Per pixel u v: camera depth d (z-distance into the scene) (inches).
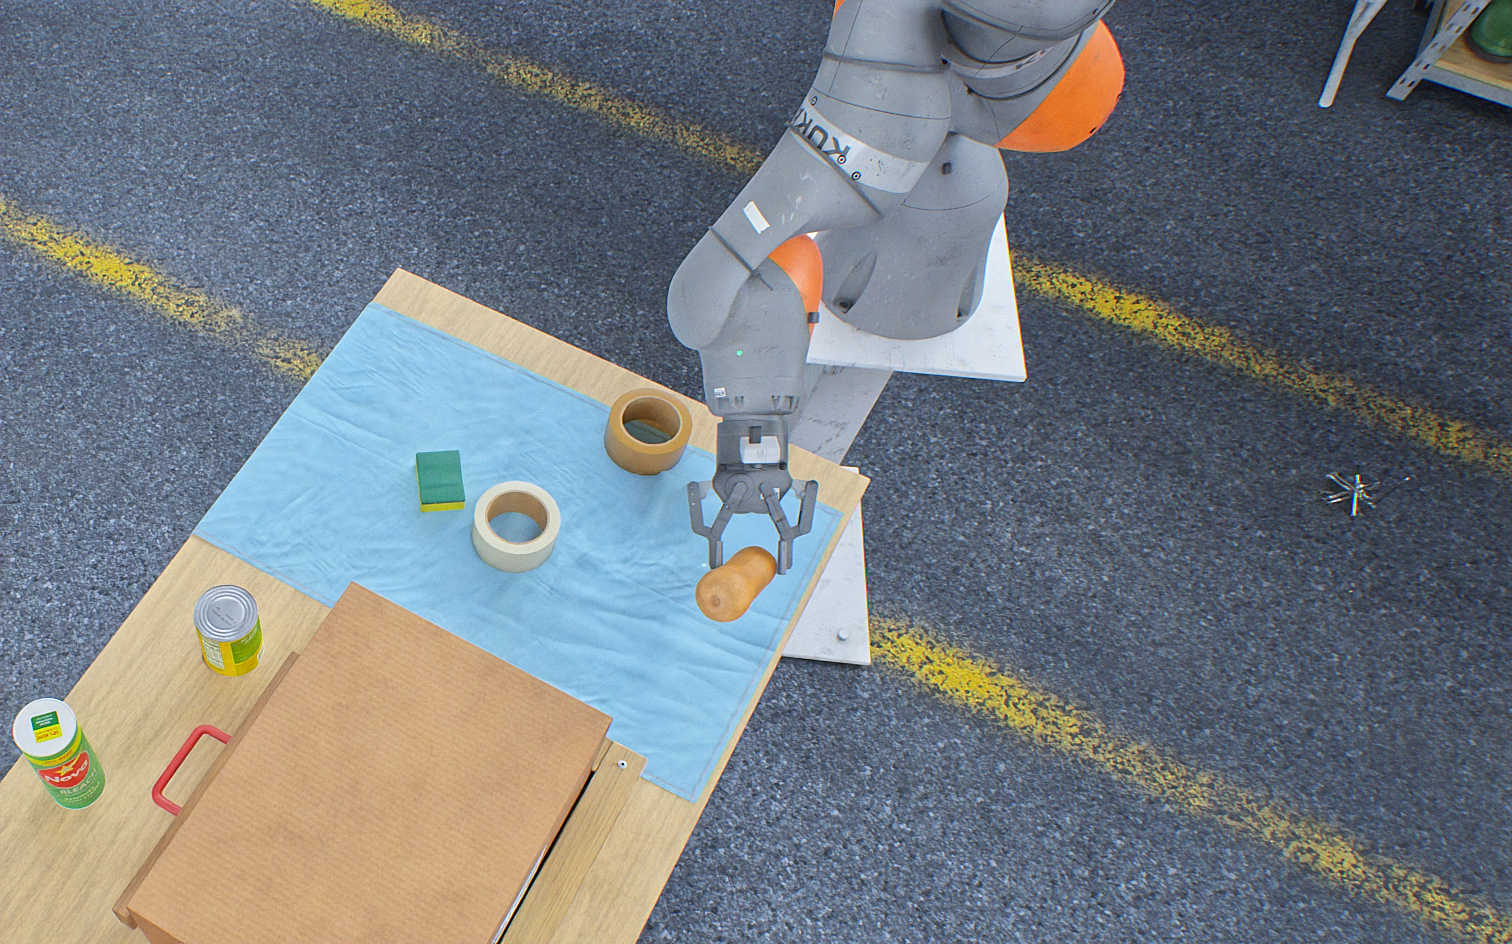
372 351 71.61
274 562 65.47
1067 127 56.85
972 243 65.75
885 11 46.30
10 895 57.79
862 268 68.88
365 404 69.94
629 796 59.44
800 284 53.21
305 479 67.77
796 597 64.04
